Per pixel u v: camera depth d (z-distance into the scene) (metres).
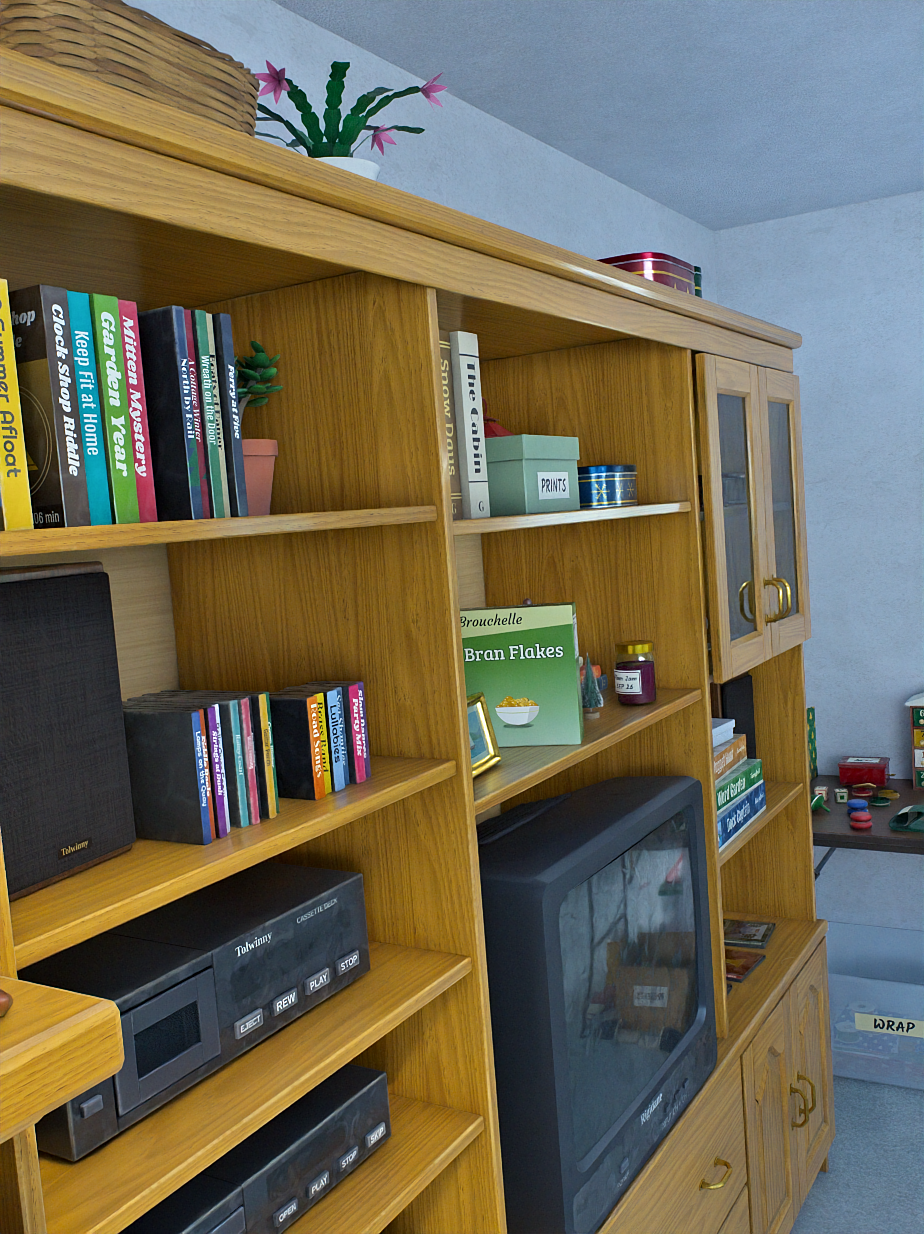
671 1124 1.836
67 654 0.983
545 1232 1.519
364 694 1.414
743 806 2.322
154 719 1.078
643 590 2.119
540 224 2.554
